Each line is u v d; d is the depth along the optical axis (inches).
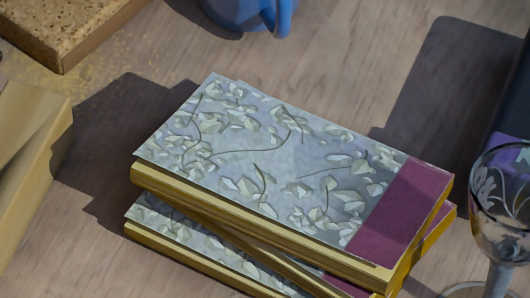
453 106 40.32
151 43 41.39
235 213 34.57
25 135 37.42
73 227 38.01
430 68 41.03
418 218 35.07
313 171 35.74
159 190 35.29
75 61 40.66
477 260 37.64
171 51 41.24
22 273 37.24
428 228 36.19
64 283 37.10
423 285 37.21
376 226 34.65
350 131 37.02
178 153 35.29
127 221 37.24
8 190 36.49
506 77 40.90
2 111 37.82
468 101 40.42
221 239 36.66
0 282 37.09
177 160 35.08
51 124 37.62
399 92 40.56
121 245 37.74
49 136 37.47
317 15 42.03
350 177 35.78
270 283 35.95
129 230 37.18
